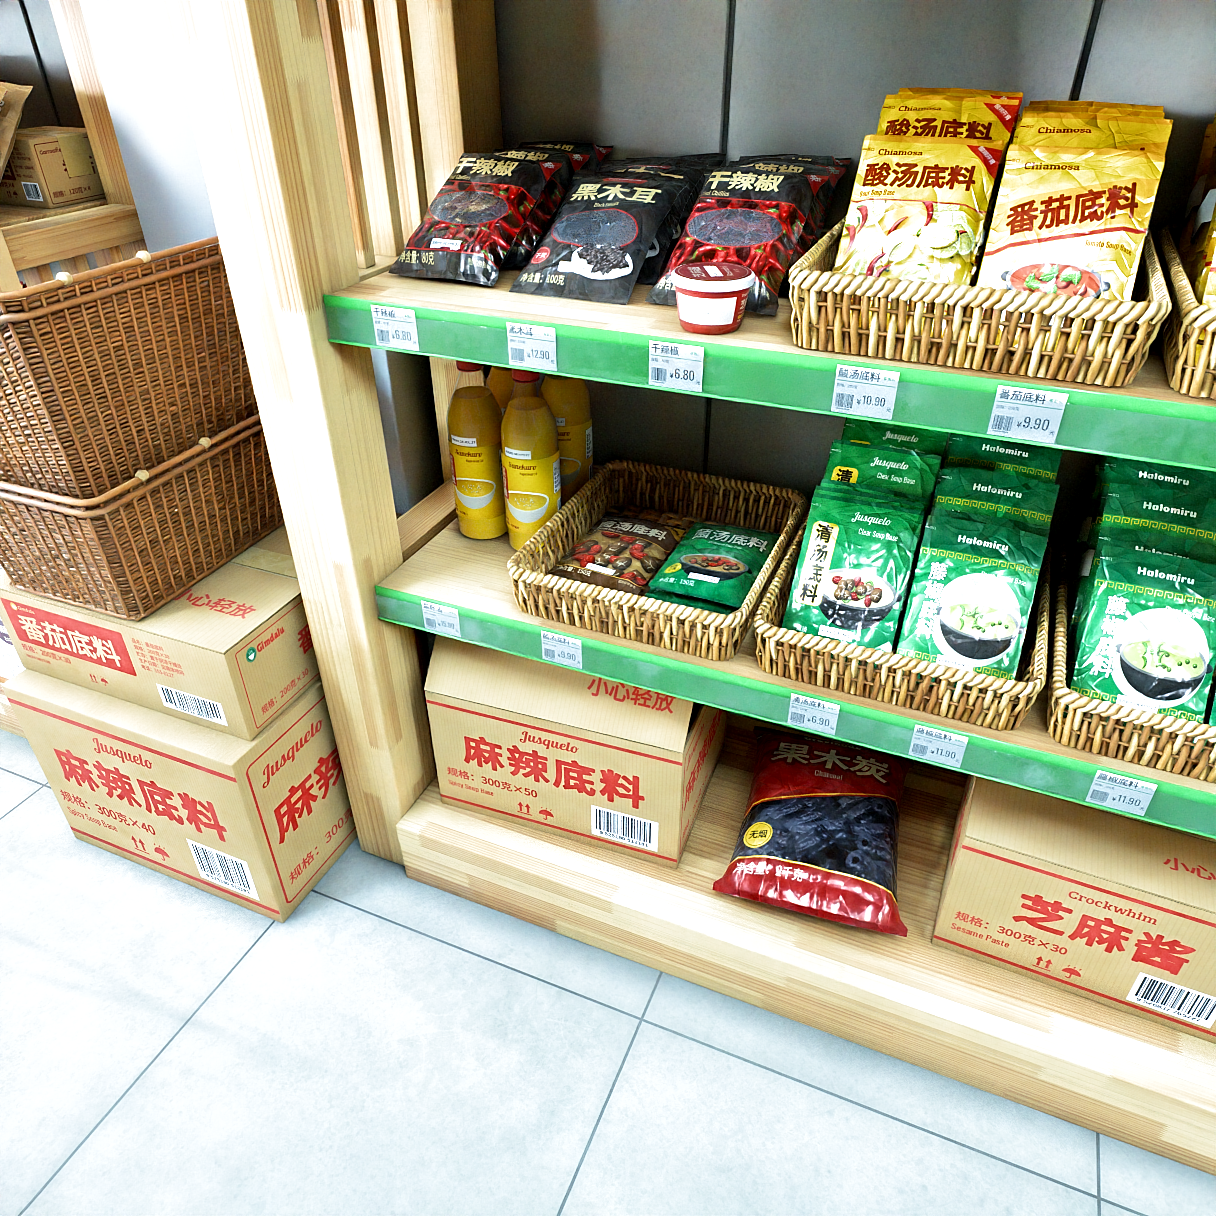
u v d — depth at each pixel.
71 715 1.350
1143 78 0.997
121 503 1.150
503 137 1.313
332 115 0.976
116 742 1.338
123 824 1.476
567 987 1.342
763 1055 1.255
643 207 1.036
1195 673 0.959
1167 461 0.763
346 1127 1.177
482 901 1.458
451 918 1.444
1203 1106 1.069
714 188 1.018
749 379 0.875
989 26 1.027
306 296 1.000
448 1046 1.268
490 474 1.285
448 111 1.202
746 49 1.134
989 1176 1.125
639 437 1.482
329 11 0.984
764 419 1.380
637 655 1.116
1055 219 0.823
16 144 1.410
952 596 1.042
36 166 1.418
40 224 1.367
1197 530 1.027
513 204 1.076
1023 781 0.990
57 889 1.494
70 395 1.083
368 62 1.062
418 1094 1.212
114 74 1.306
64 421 1.091
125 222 1.463
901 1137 1.164
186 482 1.251
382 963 1.377
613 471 1.404
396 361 1.401
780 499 1.332
